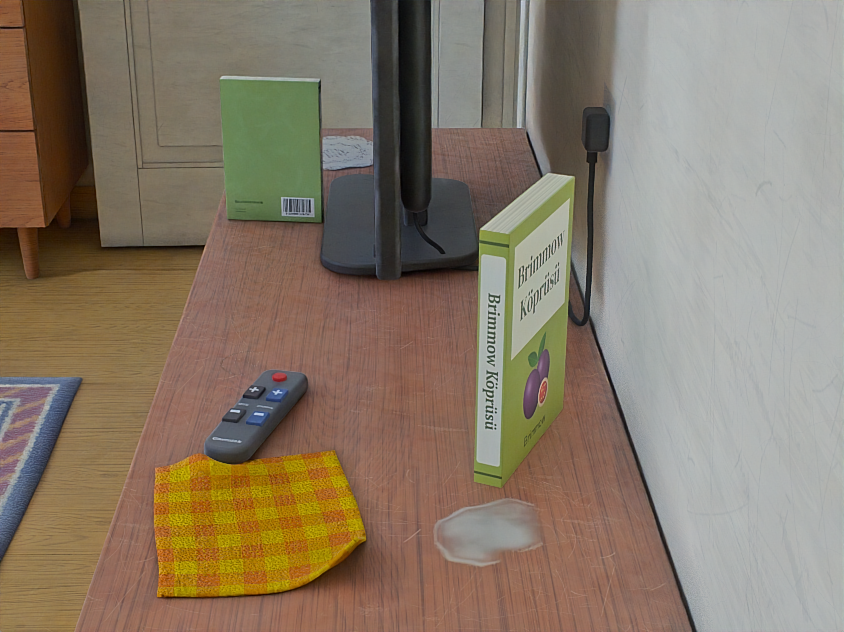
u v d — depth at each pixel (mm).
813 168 711
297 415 1281
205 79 3082
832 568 683
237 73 3081
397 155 1344
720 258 911
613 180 1343
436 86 3117
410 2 1385
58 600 1955
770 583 795
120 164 3148
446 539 1089
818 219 703
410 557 1066
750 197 835
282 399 1269
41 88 2922
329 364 1382
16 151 2886
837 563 676
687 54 1008
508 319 1101
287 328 1462
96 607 1005
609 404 1304
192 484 1155
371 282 1581
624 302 1283
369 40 3068
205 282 1579
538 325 1178
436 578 1040
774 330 784
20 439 2374
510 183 1917
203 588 1021
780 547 774
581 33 1559
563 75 1721
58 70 3073
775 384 783
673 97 1058
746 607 849
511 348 1121
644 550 1076
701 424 969
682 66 1025
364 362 1386
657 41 1120
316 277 1595
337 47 3070
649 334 1161
